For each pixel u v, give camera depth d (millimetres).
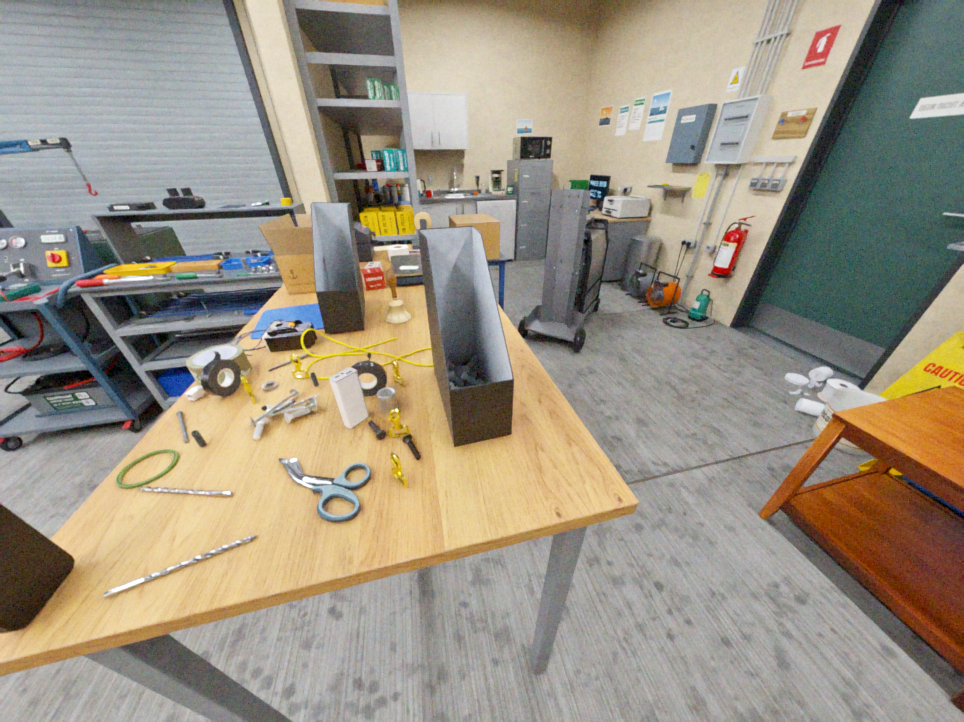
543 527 432
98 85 3335
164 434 584
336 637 1035
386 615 1084
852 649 997
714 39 2692
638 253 3482
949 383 1527
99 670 973
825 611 1081
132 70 3338
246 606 366
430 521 438
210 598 363
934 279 1816
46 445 1756
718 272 2761
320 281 908
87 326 1826
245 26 3416
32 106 3305
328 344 865
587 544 1277
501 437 569
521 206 4449
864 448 1010
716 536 1299
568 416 614
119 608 356
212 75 3487
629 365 2377
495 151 4567
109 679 956
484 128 4393
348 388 558
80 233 1650
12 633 338
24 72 3180
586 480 492
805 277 2411
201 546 413
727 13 2565
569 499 464
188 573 386
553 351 2561
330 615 1086
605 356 2488
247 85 3589
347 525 435
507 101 4296
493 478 496
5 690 938
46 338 1832
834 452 1661
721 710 890
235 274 1583
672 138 3122
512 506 456
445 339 718
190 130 3669
